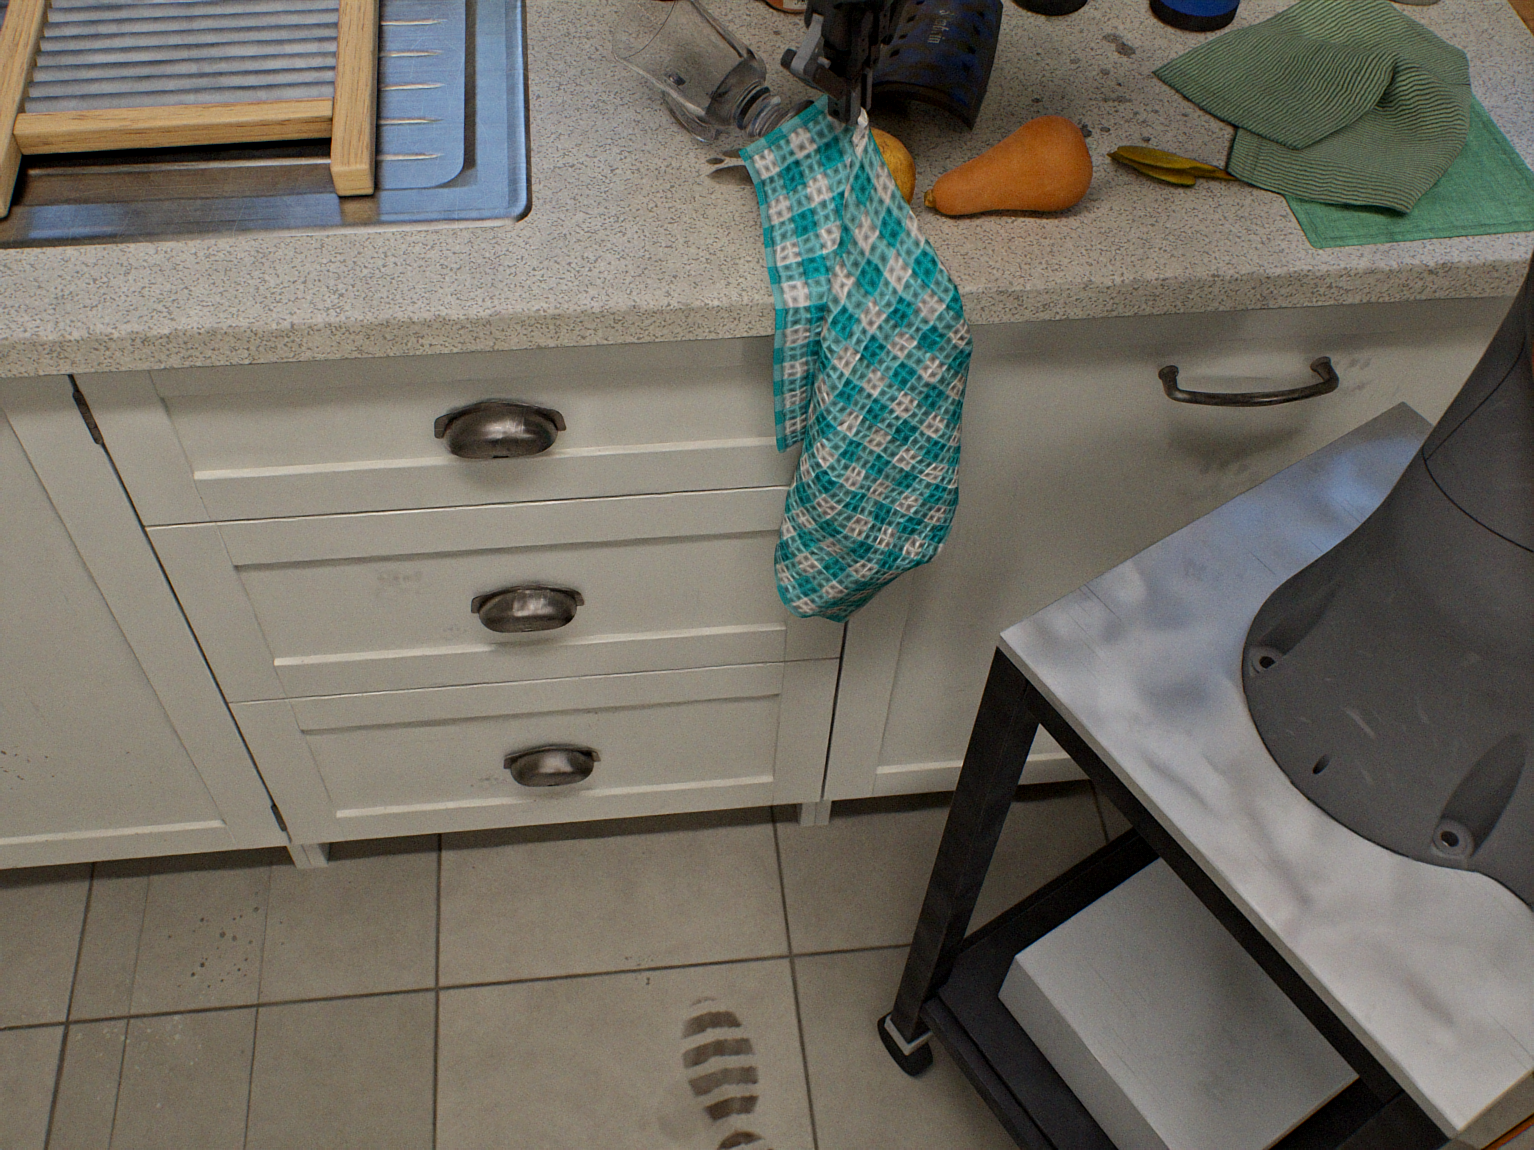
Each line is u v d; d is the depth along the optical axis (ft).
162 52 3.836
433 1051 5.362
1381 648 2.830
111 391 3.574
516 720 4.997
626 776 5.380
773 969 5.586
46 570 4.116
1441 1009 2.795
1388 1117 2.834
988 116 3.884
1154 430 4.151
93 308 3.356
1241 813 3.033
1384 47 4.083
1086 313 3.586
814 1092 5.312
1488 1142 5.277
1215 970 4.525
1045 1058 4.682
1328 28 4.122
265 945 5.583
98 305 3.362
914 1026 4.990
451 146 3.763
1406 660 2.787
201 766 4.965
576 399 3.805
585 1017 5.454
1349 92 3.874
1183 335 3.822
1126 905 4.646
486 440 3.734
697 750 5.286
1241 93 3.936
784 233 3.505
